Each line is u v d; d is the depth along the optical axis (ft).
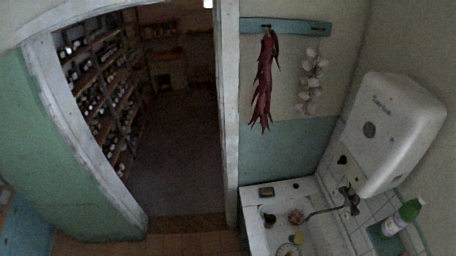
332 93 2.998
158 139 9.637
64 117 2.699
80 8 1.625
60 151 2.637
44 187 3.038
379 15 1.954
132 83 8.956
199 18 11.803
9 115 1.879
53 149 2.565
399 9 1.572
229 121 3.029
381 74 1.560
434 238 1.133
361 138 1.818
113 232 4.832
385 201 2.148
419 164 1.615
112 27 8.265
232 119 3.012
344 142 2.135
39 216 4.263
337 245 2.953
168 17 11.016
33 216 3.935
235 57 2.386
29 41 1.679
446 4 0.833
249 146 3.515
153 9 10.891
